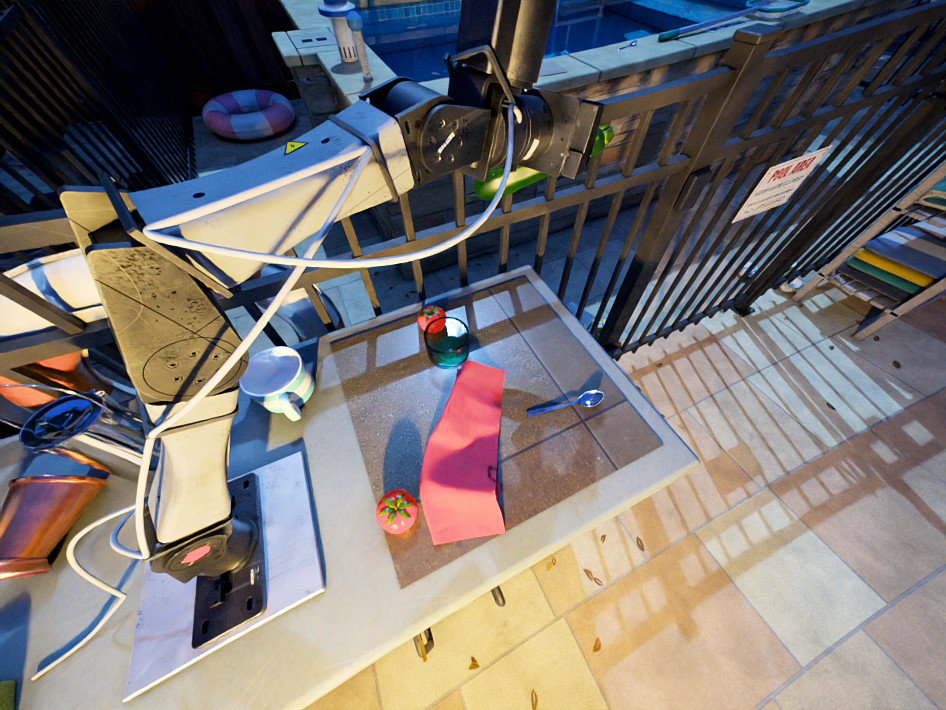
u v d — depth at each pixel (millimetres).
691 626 1178
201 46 3480
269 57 3689
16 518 462
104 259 183
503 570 469
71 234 464
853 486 1438
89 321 571
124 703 411
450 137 274
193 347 238
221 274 228
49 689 422
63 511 485
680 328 1780
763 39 690
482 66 278
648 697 1084
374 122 249
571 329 716
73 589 473
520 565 474
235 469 556
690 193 909
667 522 1358
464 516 502
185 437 285
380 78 1703
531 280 804
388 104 271
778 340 1873
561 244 2389
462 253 773
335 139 247
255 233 227
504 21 261
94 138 3345
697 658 1134
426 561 475
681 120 770
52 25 1851
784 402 1657
